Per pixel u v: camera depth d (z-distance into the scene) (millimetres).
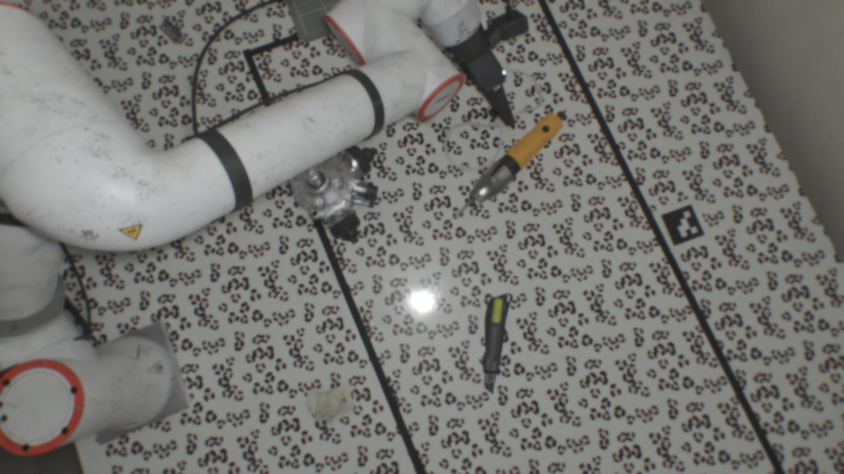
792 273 899
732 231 910
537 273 898
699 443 857
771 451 855
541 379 872
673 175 925
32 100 403
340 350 879
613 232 909
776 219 913
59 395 654
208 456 853
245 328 884
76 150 400
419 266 900
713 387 870
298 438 858
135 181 417
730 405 866
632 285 895
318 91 546
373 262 901
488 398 867
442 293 893
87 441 860
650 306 890
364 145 932
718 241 907
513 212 914
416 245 905
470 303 891
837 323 886
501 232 909
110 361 746
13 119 396
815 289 895
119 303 890
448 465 852
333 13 645
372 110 573
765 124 939
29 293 619
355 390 869
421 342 881
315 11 967
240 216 913
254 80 950
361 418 862
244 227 910
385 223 911
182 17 969
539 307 890
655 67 955
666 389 870
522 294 893
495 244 906
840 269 900
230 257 902
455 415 863
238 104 944
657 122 939
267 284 895
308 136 519
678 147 932
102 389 695
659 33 965
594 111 942
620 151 931
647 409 865
